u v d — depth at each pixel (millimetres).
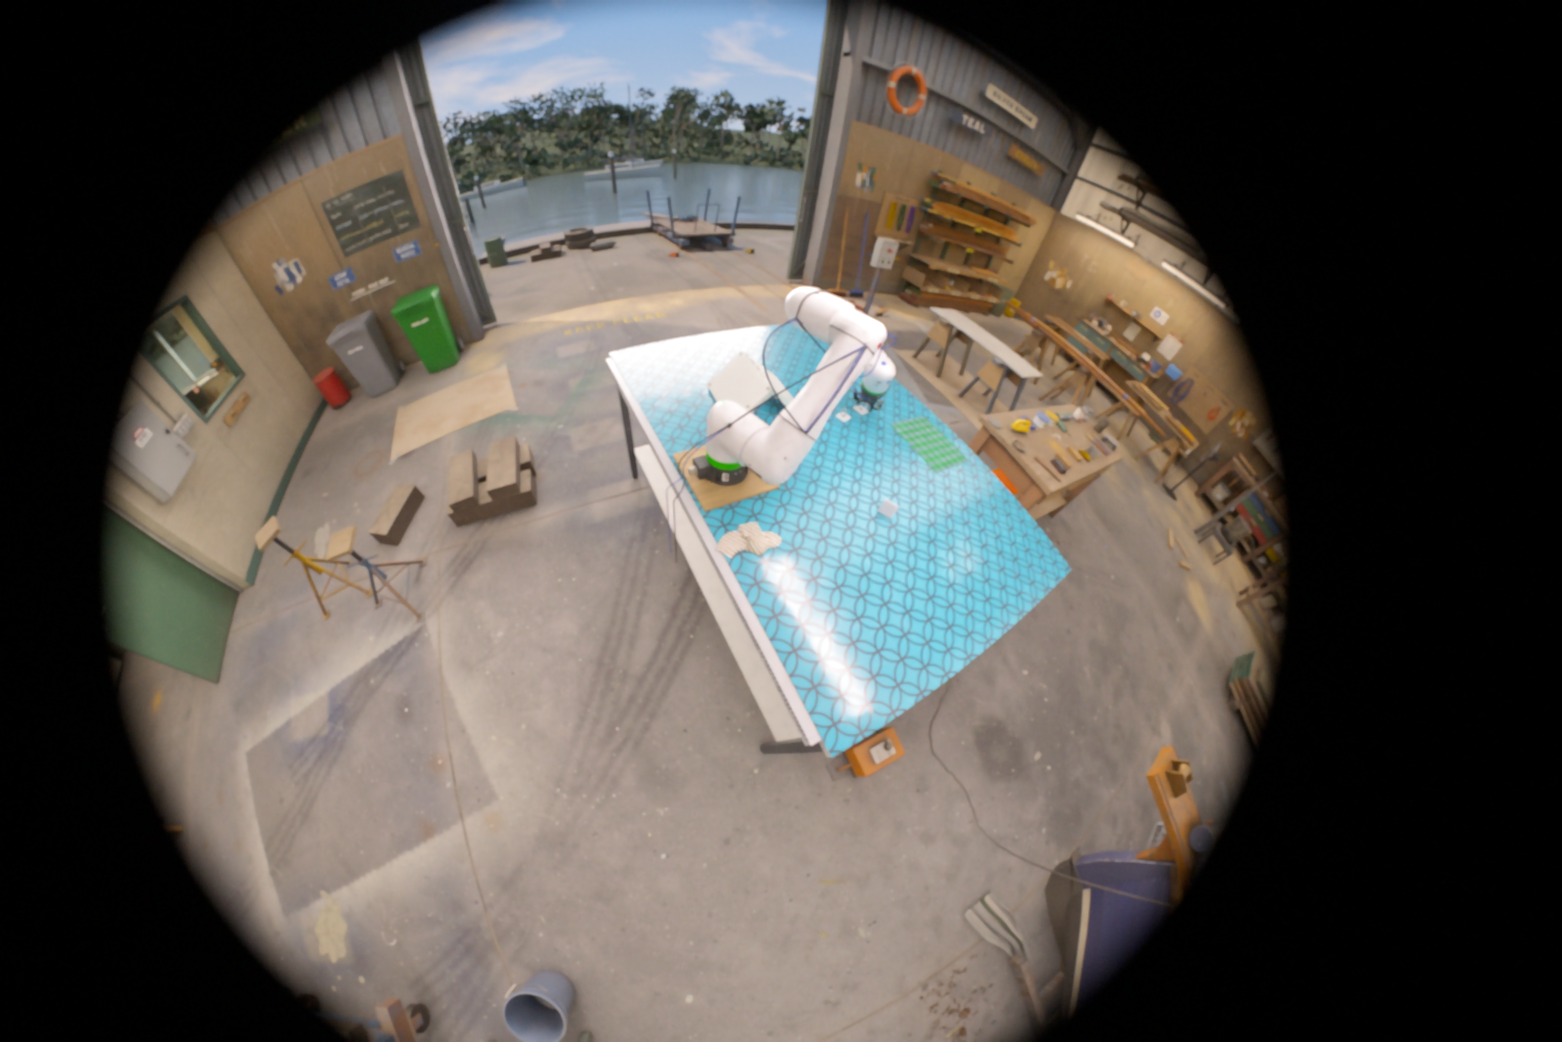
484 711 1612
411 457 2554
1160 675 1608
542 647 1802
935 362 3550
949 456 1312
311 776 1294
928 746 1548
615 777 1495
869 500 1166
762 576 1011
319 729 1440
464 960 960
